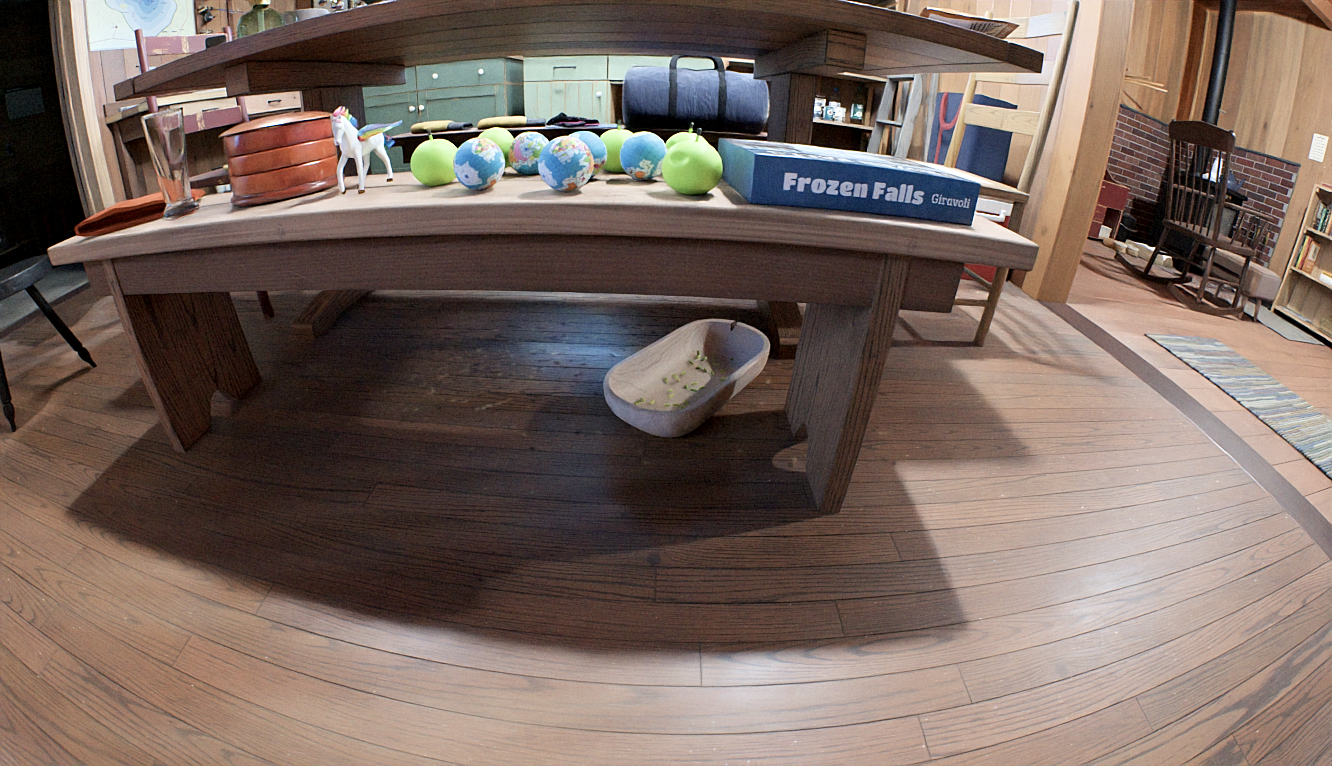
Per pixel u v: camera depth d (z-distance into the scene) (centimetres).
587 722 43.7
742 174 54.1
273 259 54.5
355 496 69.5
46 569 41.8
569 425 89.4
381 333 119.1
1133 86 280.4
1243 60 207.6
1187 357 125.4
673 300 142.4
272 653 44.3
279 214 49.8
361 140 55.3
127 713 31.0
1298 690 26.8
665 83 162.9
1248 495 63.8
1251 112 214.3
